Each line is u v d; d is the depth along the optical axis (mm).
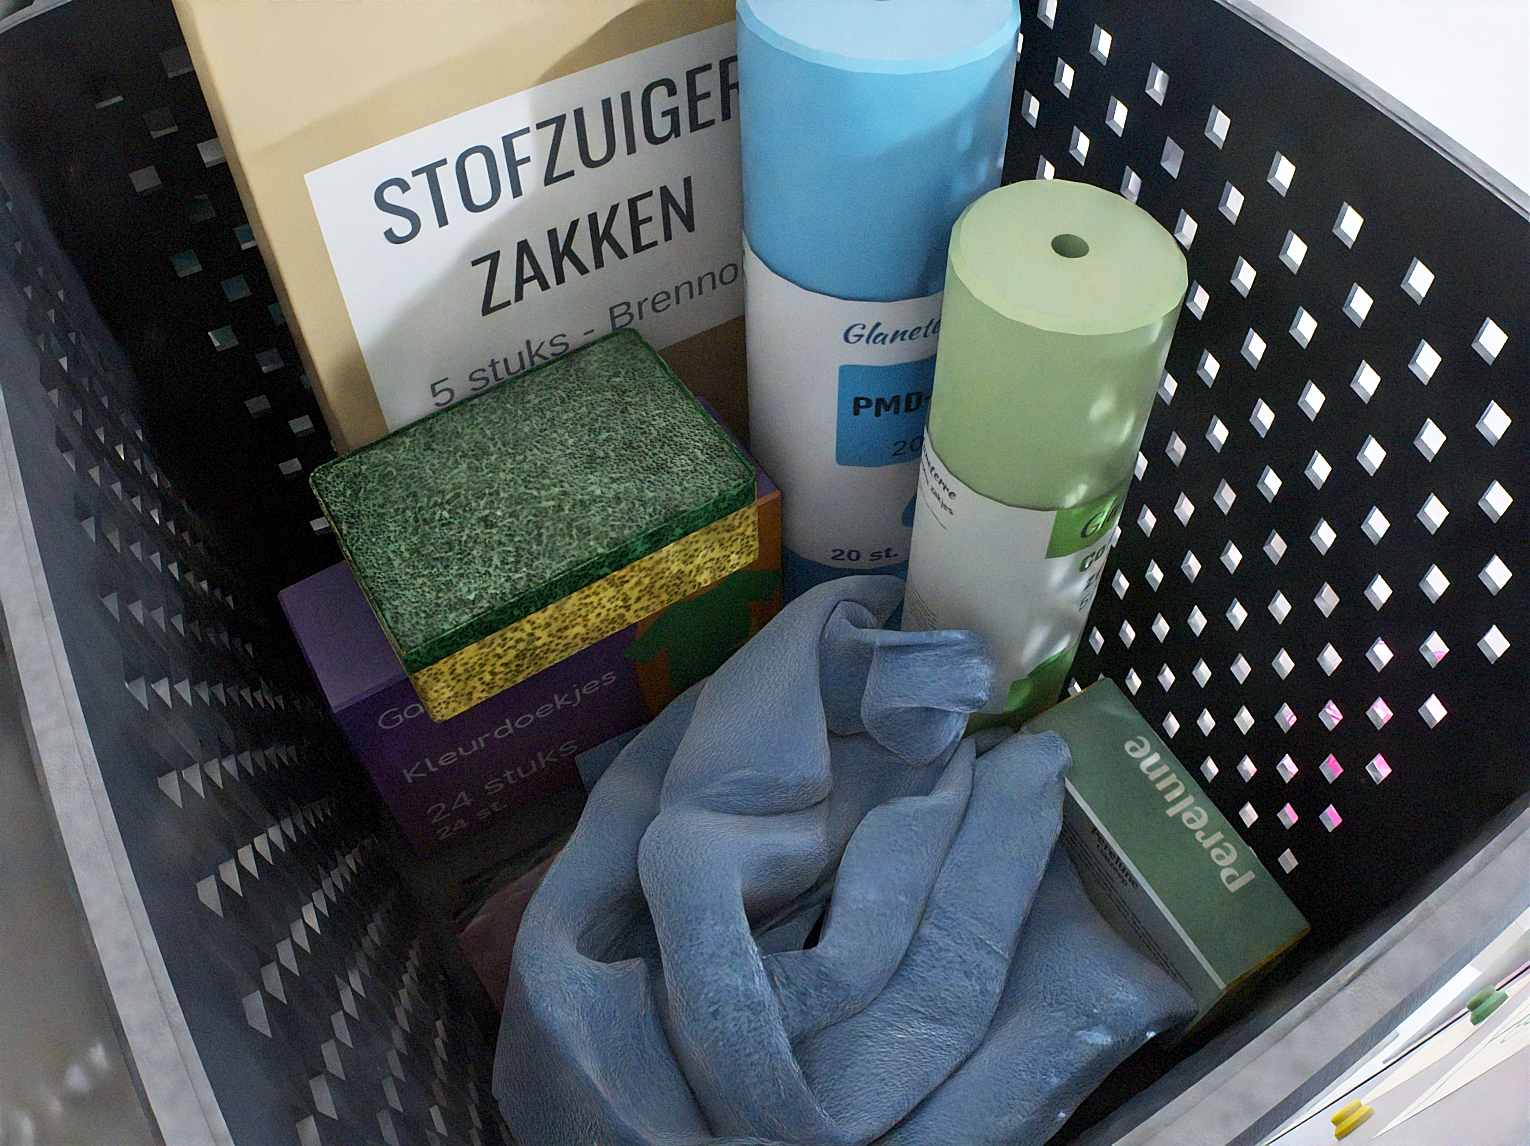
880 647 329
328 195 266
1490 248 207
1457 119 1761
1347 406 256
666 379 332
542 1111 294
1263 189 251
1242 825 350
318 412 383
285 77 240
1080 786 338
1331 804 312
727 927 280
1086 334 241
